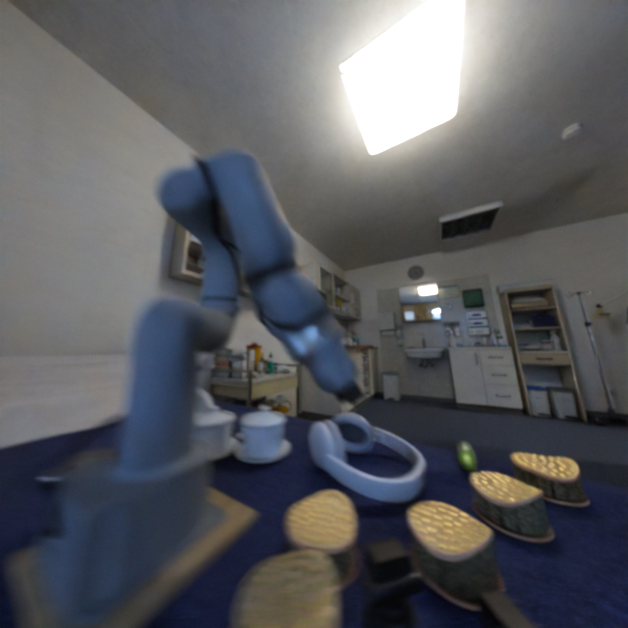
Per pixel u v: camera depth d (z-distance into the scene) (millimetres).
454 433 2177
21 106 1043
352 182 2216
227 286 410
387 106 1436
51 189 1097
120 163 1367
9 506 310
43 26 1128
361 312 4412
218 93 1432
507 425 2377
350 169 2055
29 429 587
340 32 1163
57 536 196
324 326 251
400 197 2447
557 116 1605
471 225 2905
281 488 344
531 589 194
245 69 1311
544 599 186
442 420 2568
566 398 2560
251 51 1233
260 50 1229
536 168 2073
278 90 1420
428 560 202
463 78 1370
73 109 1205
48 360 880
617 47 1237
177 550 222
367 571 177
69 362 911
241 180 294
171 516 221
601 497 308
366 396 3371
